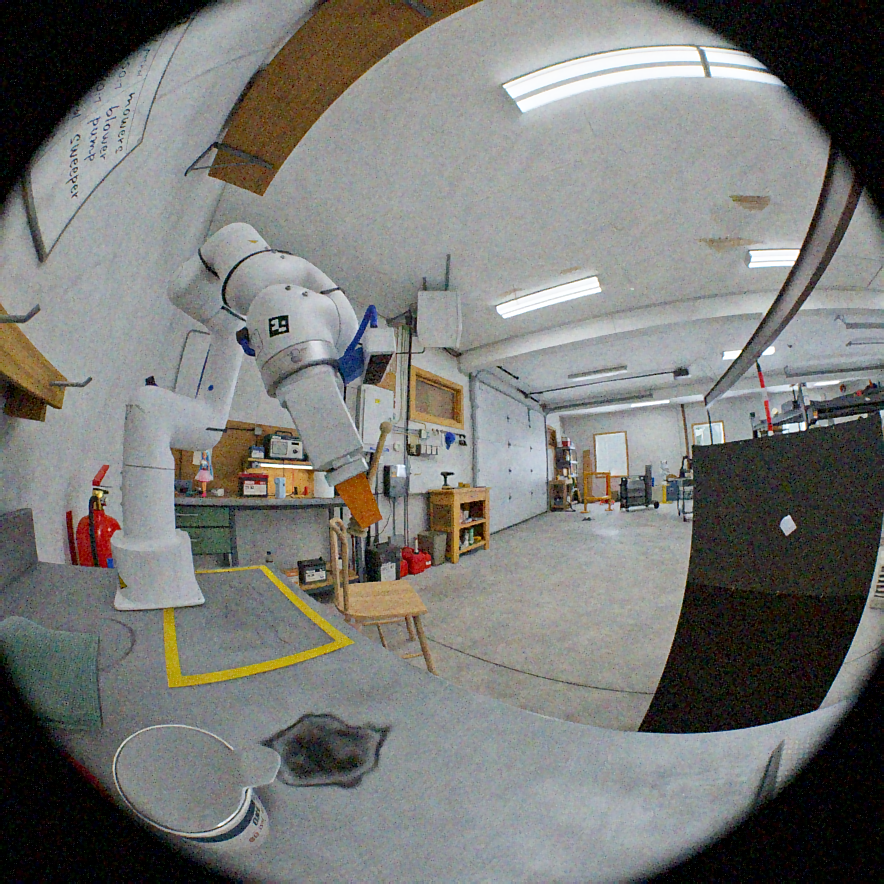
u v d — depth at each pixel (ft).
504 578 8.293
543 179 4.254
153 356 3.764
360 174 4.223
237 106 1.024
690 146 1.902
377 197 4.975
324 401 0.660
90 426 1.258
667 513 15.492
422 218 5.774
